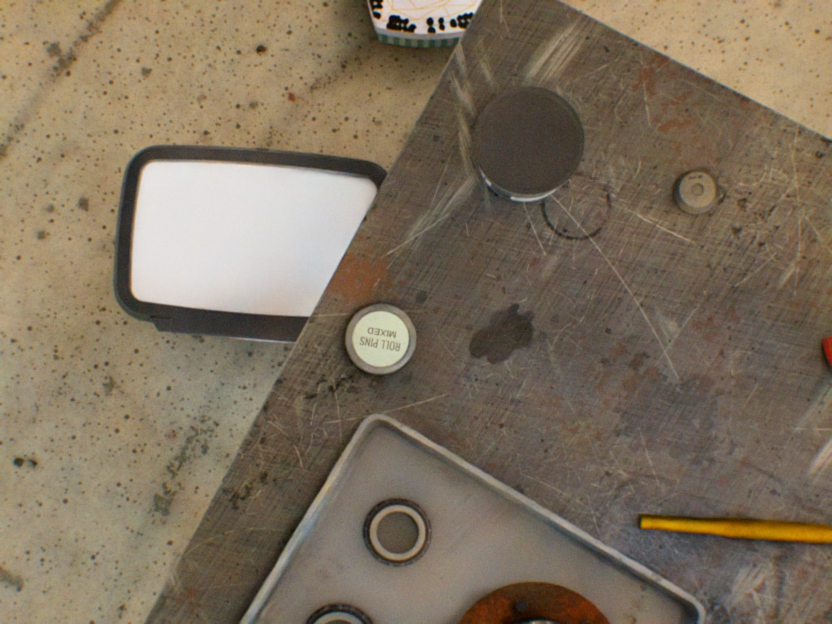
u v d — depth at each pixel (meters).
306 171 2.555
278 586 2.044
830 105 2.976
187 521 2.911
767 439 2.064
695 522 2.037
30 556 2.906
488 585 2.045
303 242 2.545
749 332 2.076
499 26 2.111
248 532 2.054
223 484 2.060
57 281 2.949
